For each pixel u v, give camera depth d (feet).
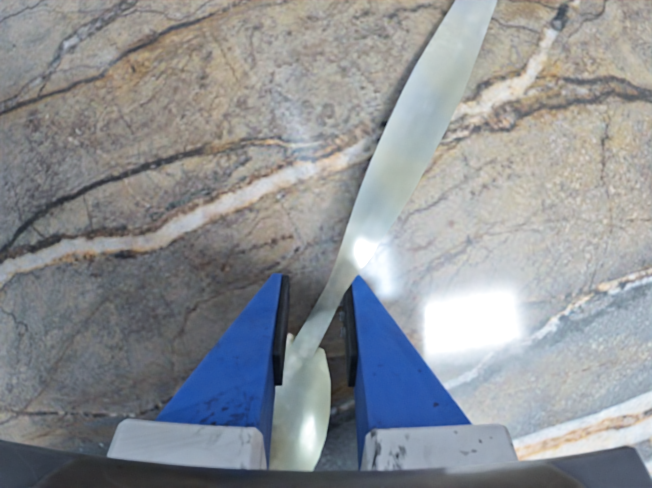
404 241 0.445
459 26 0.421
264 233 0.447
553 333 0.444
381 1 0.442
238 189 0.447
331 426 0.449
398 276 0.446
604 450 0.170
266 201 0.447
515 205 0.443
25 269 0.452
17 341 0.454
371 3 0.442
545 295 0.443
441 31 0.421
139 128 0.448
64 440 0.455
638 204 0.440
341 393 0.448
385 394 0.275
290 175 0.446
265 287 0.389
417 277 0.445
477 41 0.422
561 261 0.443
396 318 0.446
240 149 0.446
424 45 0.442
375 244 0.374
